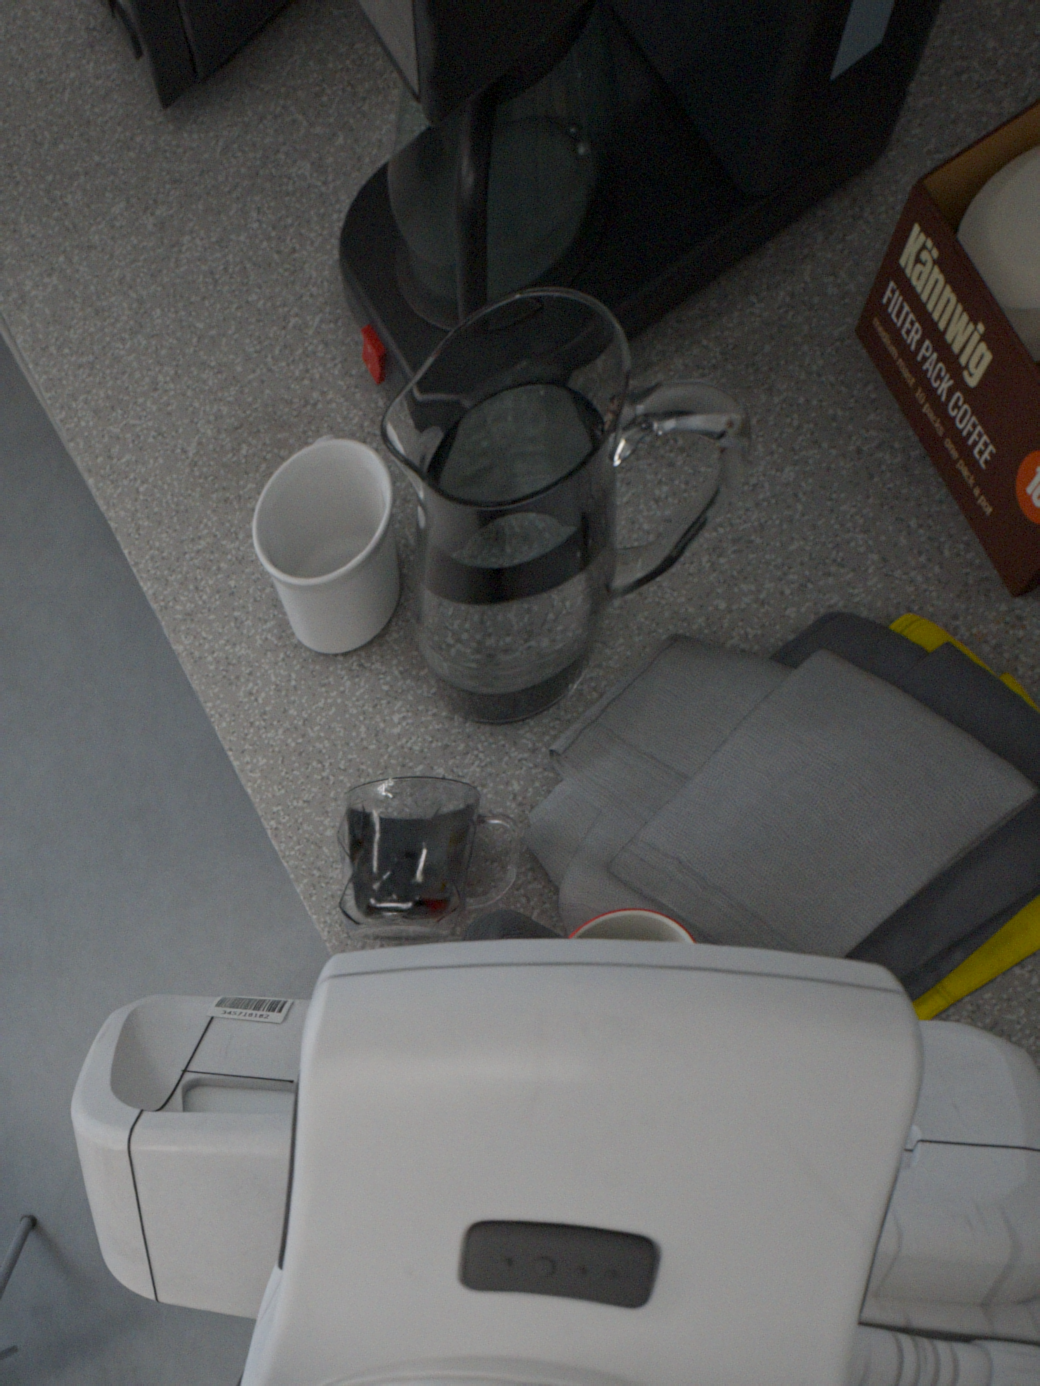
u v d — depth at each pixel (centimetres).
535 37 42.9
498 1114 10.6
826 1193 10.0
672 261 57.7
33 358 77.6
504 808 64.7
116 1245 21.9
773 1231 10.3
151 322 73.9
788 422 58.9
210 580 72.2
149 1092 21.4
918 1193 16.5
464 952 11.0
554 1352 11.6
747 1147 10.0
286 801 70.0
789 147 53.3
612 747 60.3
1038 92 54.6
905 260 51.9
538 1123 10.5
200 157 72.5
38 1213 178.9
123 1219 21.0
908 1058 9.3
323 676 69.1
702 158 57.1
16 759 180.8
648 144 58.1
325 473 61.6
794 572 58.8
